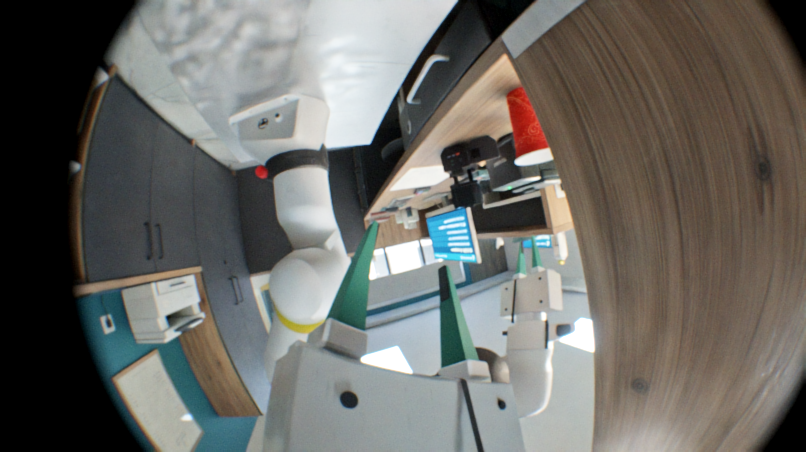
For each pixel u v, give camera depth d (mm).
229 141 332
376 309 4632
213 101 204
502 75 257
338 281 344
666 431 105
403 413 62
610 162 145
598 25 101
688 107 78
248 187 1588
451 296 162
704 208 88
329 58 257
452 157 530
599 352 199
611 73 114
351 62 285
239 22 114
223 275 1071
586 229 185
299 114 316
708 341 86
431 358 2826
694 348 97
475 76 267
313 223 359
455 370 120
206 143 926
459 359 124
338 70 293
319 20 178
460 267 5730
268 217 1673
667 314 124
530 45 158
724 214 75
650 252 133
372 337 3750
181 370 515
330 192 1961
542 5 124
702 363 88
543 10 126
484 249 5929
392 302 4806
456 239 1364
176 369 474
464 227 1266
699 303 97
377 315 4531
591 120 146
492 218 1403
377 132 1707
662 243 123
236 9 95
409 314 4527
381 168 1703
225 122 270
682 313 111
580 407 1335
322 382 50
